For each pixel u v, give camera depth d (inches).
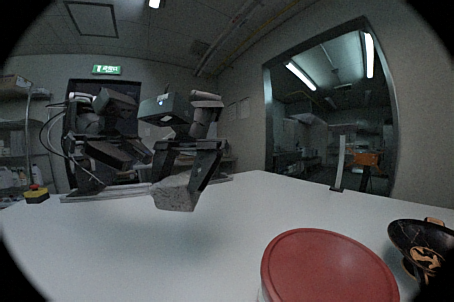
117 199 13.81
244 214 12.46
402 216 6.12
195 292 3.84
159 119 5.36
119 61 40.73
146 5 18.51
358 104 98.74
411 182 11.27
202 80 69.49
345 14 13.31
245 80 52.02
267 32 35.61
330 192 16.17
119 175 85.86
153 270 4.86
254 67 46.04
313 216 10.72
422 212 5.02
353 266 2.19
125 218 9.91
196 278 4.78
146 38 33.99
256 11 22.97
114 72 39.79
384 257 3.44
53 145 28.47
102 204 11.64
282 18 27.15
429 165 8.49
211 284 4.44
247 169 55.94
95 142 4.97
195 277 4.85
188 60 55.58
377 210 8.70
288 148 136.70
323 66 53.05
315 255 3.23
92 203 11.25
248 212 12.85
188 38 38.86
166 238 8.14
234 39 41.14
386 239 4.72
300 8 21.12
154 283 3.96
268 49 37.99
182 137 7.40
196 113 8.01
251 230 9.64
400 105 12.22
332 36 20.69
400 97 11.84
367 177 39.98
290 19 26.35
